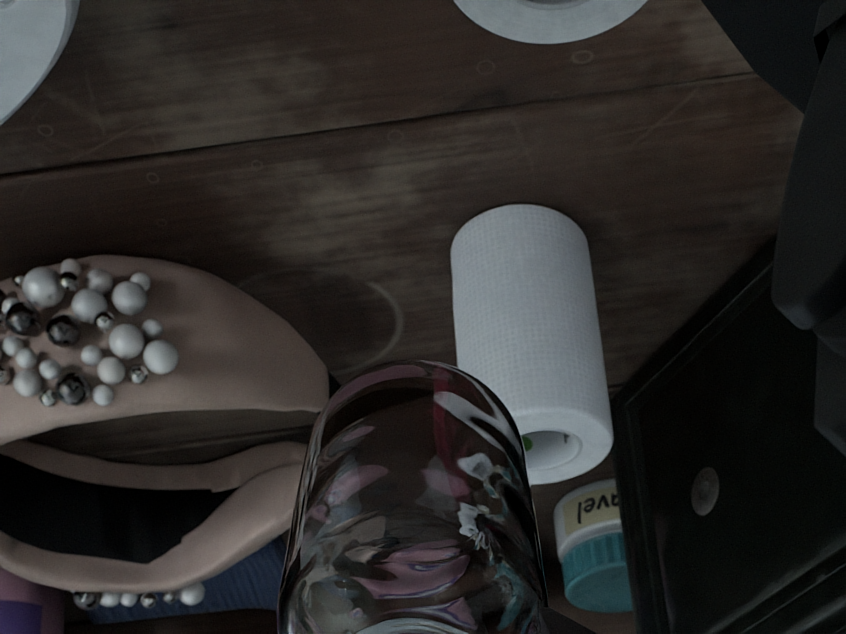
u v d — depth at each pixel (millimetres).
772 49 219
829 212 130
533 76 402
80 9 365
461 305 445
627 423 538
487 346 430
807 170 140
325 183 431
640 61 401
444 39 386
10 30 336
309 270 467
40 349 429
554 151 430
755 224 471
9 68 346
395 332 503
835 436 120
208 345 442
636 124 423
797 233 133
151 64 383
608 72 404
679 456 505
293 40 381
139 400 428
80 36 372
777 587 448
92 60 380
